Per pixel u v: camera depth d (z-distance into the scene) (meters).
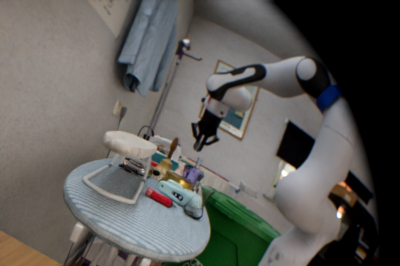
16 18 0.442
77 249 2.127
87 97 0.938
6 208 0.838
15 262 0.367
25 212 0.974
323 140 0.398
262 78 0.571
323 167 0.401
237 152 2.416
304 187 0.418
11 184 0.793
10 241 0.406
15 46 0.493
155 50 0.995
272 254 0.539
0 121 0.600
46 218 1.191
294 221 0.468
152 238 0.422
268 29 1.453
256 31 1.634
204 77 2.307
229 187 2.566
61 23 0.565
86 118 1.031
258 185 2.409
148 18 0.776
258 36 1.700
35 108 0.693
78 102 0.896
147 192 0.640
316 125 1.859
